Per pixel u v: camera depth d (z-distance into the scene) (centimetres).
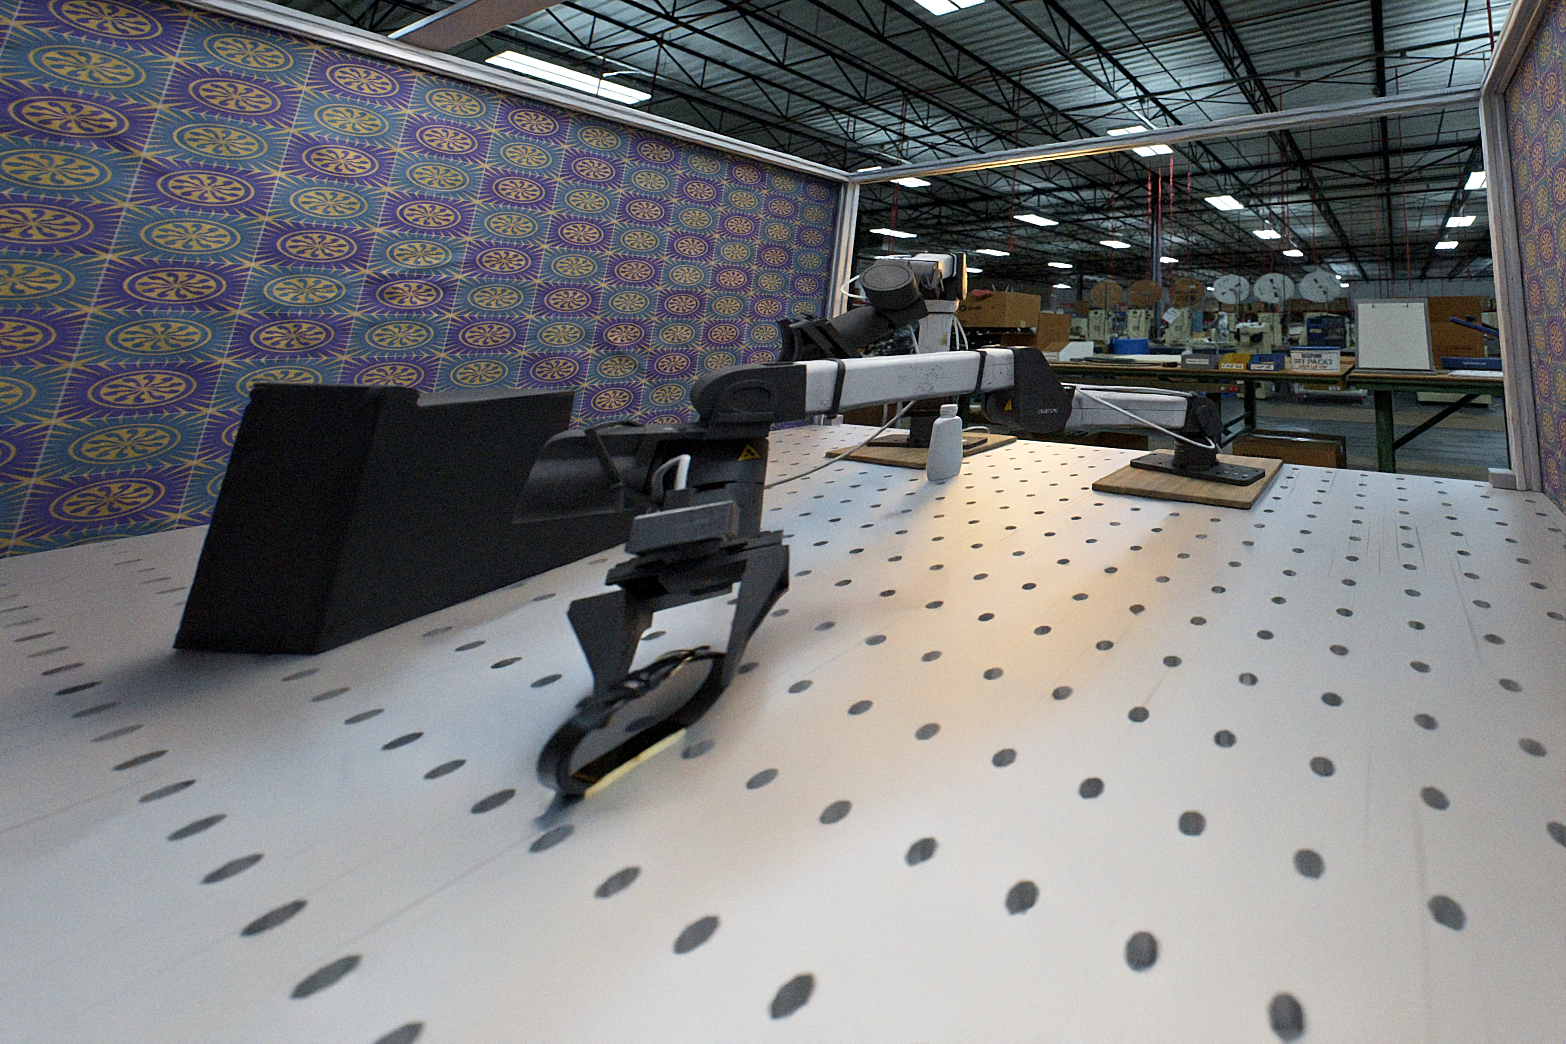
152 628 37.6
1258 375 188.3
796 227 117.2
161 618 38.9
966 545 52.3
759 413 38.5
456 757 26.4
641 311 92.0
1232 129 93.3
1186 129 96.7
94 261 53.1
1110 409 64.1
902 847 21.8
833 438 103.3
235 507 36.3
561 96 82.7
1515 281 74.4
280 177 62.3
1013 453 91.1
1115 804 23.8
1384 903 19.7
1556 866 21.1
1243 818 23.1
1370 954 18.1
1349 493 69.2
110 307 53.6
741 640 29.6
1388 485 72.8
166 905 19.6
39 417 50.6
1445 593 43.0
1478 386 164.0
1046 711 29.6
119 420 53.8
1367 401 599.3
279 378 61.6
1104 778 25.2
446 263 73.1
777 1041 15.9
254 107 61.1
